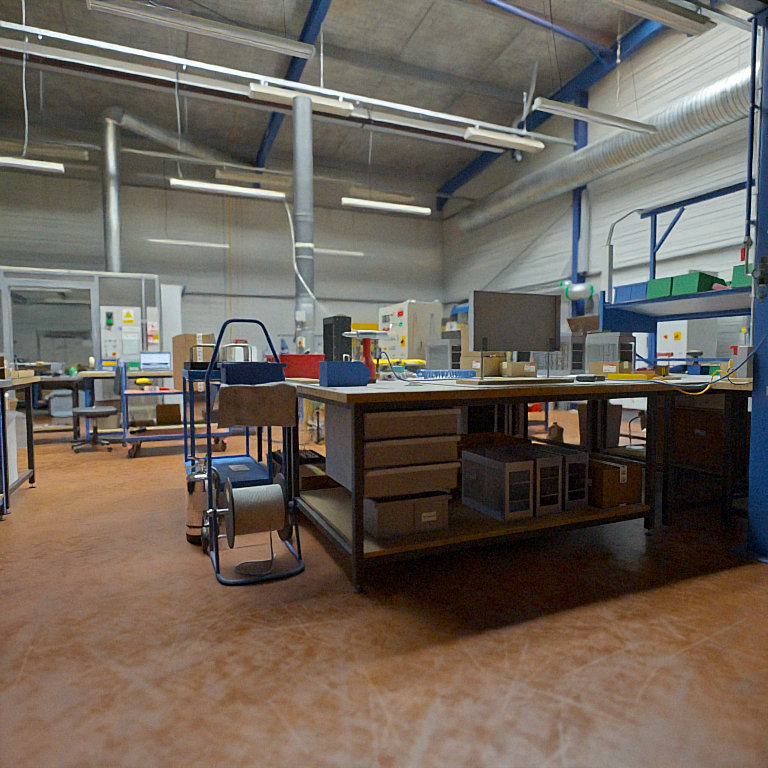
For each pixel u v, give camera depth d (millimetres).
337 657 1713
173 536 2902
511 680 1585
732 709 1449
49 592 2206
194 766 1256
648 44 8649
